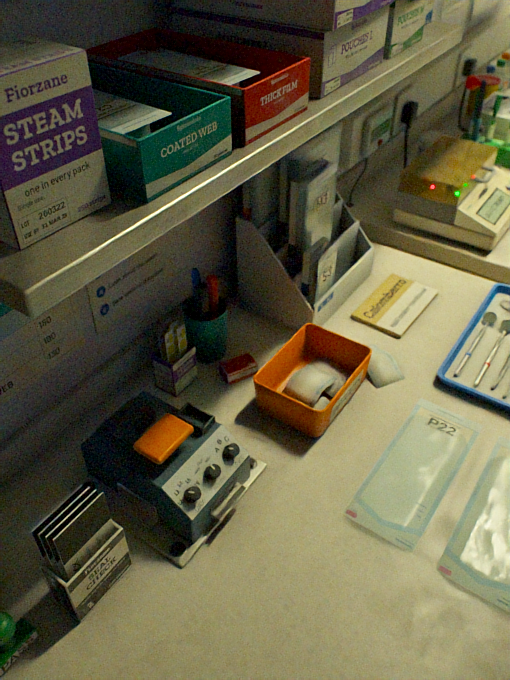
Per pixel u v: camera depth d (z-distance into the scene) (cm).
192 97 51.5
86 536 58.0
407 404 84.5
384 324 96.7
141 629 60.9
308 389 83.1
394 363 89.2
